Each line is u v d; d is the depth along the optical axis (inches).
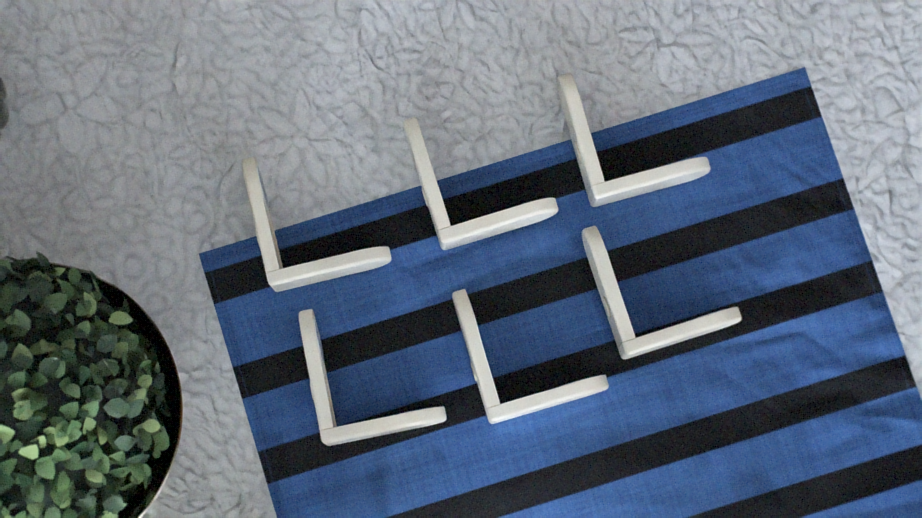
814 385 45.43
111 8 46.86
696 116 46.37
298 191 46.20
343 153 46.32
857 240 45.92
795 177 46.15
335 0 46.86
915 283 45.80
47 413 38.09
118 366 39.14
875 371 45.47
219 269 45.89
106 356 39.50
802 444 45.24
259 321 45.71
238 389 45.53
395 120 46.43
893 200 46.09
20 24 46.81
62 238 46.06
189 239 46.04
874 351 45.54
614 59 46.62
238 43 46.72
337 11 46.82
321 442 45.29
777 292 45.75
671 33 46.71
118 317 39.92
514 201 46.10
